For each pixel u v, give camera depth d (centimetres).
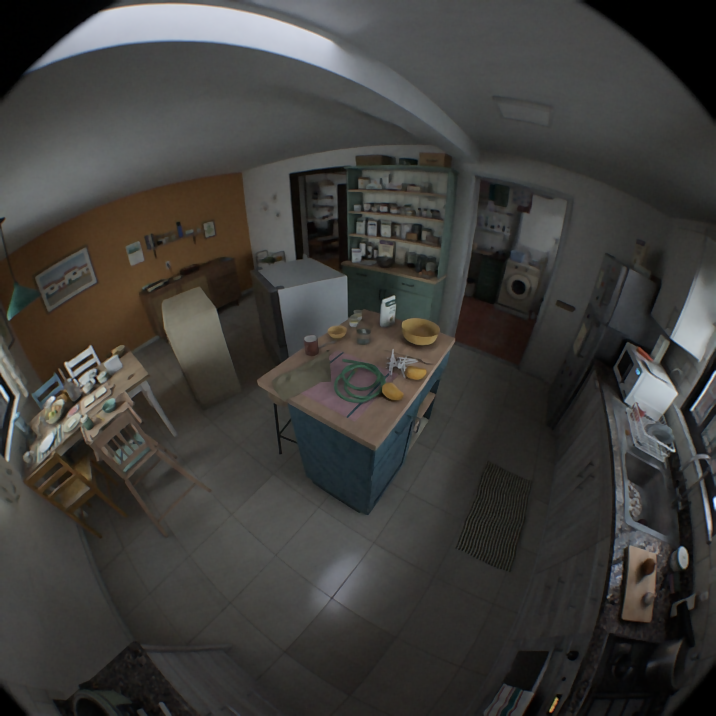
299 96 80.7
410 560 144.1
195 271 343.6
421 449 209.4
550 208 301.6
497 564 133.6
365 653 100.9
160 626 96.9
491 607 113.5
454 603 119.8
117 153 76.5
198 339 205.2
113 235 229.6
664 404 90.5
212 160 199.1
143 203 242.0
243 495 178.8
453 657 93.4
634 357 110.1
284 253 398.0
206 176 296.0
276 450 210.4
